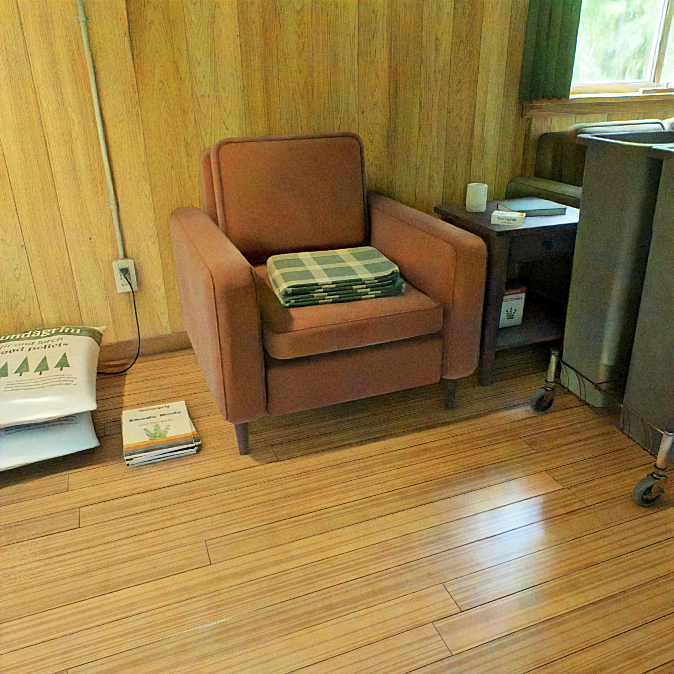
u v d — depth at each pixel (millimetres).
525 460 1759
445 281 1786
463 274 1754
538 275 2566
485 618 1261
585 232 1707
